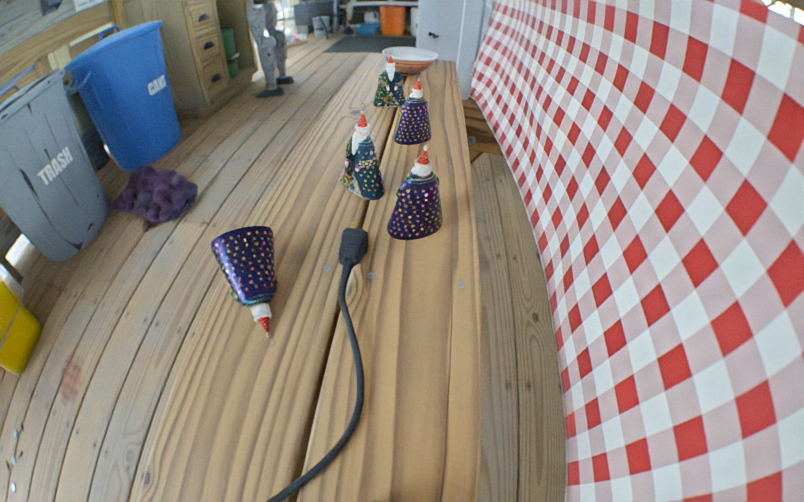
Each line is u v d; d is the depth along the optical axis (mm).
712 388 106
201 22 1236
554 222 382
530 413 634
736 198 105
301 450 222
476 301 314
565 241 344
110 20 973
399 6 3015
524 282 877
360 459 216
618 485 157
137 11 1023
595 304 250
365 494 197
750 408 75
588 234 286
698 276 136
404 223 348
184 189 1037
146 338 713
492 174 1237
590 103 289
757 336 84
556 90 367
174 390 238
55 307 733
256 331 285
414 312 304
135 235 971
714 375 108
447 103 637
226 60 1684
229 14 1623
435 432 231
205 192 1125
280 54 1741
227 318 292
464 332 291
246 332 283
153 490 174
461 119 585
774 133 68
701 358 121
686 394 125
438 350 279
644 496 127
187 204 1076
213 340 275
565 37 332
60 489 369
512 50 568
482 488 530
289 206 401
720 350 108
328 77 2005
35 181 612
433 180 322
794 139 54
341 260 326
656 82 172
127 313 757
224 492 187
